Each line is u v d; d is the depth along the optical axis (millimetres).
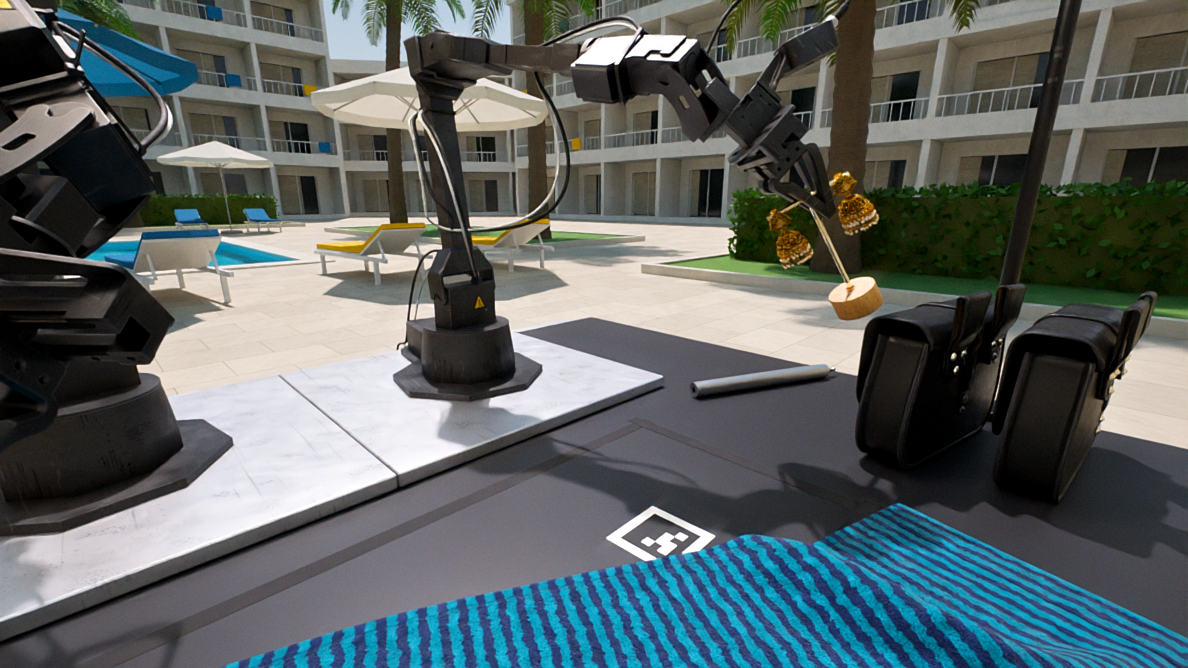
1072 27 555
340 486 477
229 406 664
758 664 308
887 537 424
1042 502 480
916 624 311
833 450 580
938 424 538
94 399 466
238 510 441
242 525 420
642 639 326
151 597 367
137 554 386
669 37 509
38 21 284
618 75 500
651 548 417
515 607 352
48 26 367
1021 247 618
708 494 494
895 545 414
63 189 258
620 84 507
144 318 230
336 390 719
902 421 503
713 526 445
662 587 369
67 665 313
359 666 307
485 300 761
